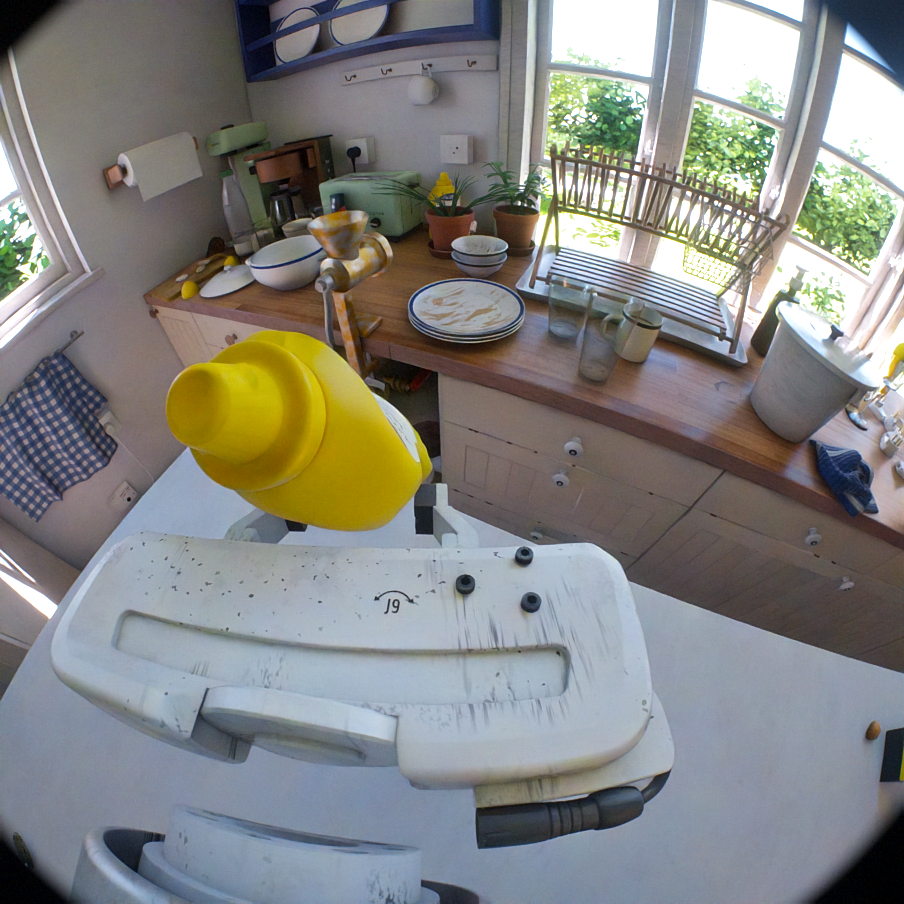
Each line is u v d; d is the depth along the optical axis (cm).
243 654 8.4
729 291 78.3
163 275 93.2
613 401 49.6
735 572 60.9
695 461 48.4
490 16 45.7
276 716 5.9
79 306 70.0
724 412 48.1
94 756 18.7
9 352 53.3
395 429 13.3
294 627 9.1
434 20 53.0
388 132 83.9
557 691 7.8
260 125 82.5
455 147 78.3
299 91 79.0
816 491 37.5
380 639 9.0
